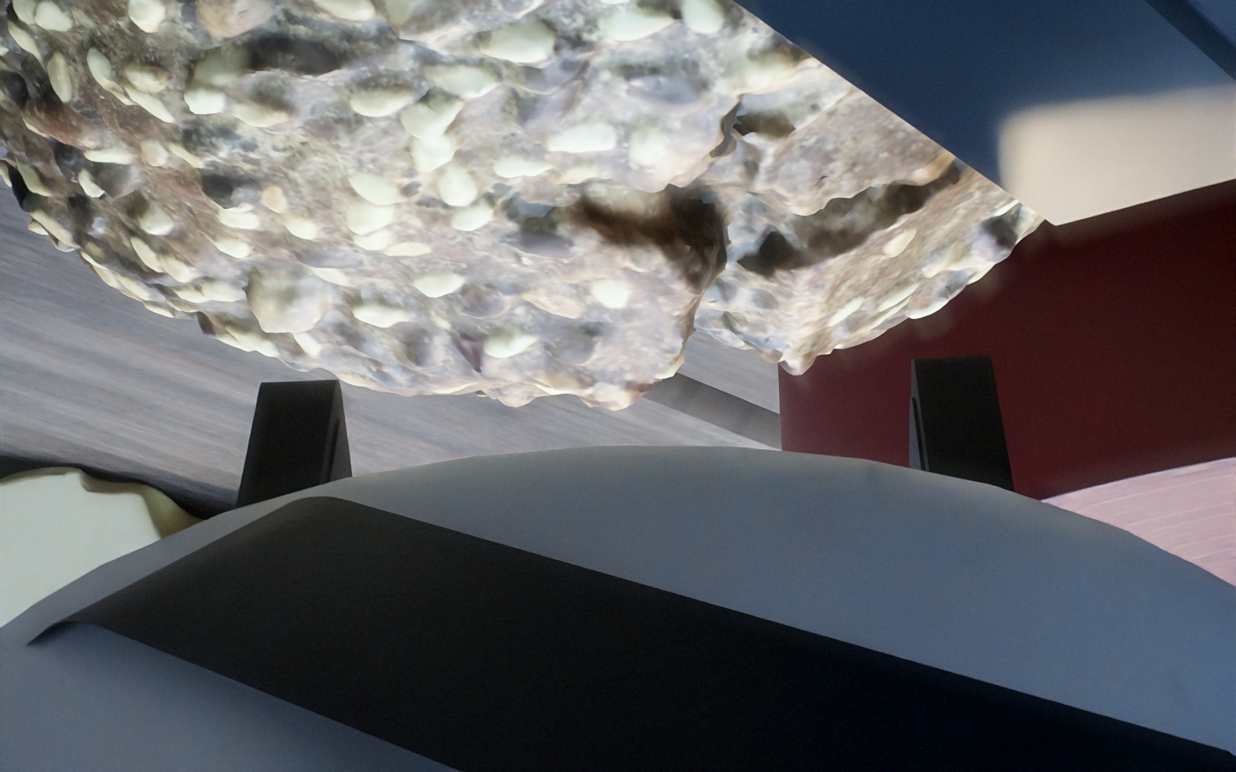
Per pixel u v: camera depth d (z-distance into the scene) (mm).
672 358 201
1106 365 248
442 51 173
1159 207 249
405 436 350
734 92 175
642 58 174
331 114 178
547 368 204
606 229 186
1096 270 251
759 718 91
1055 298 253
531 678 98
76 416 341
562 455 122
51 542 358
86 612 116
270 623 109
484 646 102
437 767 104
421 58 174
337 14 172
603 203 186
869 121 183
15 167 213
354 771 104
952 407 148
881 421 268
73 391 332
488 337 201
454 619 104
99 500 359
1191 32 109
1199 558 268
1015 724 86
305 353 214
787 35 108
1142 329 247
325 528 116
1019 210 211
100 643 117
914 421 150
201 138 183
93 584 123
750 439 355
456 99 175
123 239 208
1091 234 252
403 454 357
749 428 354
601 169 181
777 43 174
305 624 108
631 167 181
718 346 324
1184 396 243
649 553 113
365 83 176
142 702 112
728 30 172
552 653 99
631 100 176
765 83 175
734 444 356
